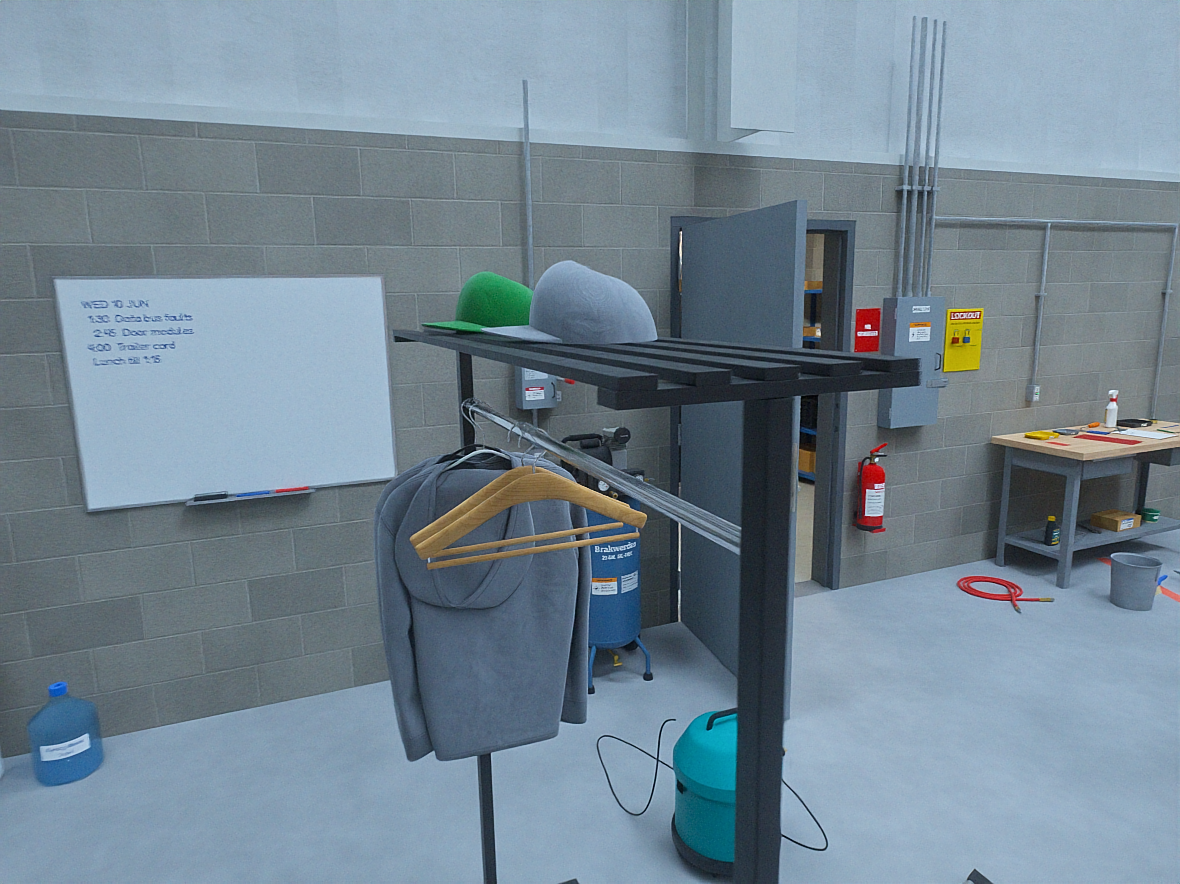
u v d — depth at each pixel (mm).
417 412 3454
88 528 3027
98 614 3093
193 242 3001
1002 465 4988
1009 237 4672
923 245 4351
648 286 3791
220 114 2964
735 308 3310
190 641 3245
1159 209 5159
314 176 3128
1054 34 4734
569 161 3530
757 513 684
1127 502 5561
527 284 3551
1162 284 5302
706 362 737
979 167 4487
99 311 2909
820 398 4542
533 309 1084
